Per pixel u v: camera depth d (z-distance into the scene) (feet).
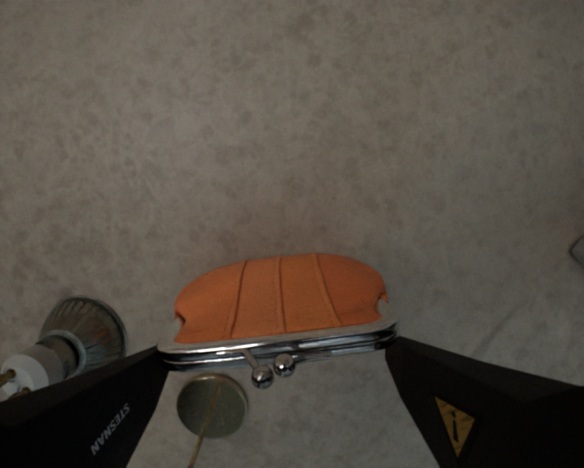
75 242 0.503
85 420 0.199
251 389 0.538
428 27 0.480
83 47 0.470
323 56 0.482
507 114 0.498
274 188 0.503
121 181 0.495
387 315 0.295
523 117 0.499
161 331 0.523
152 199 0.499
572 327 0.543
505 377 0.191
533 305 0.536
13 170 0.488
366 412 0.549
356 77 0.487
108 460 0.217
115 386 0.233
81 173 0.492
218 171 0.497
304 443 0.553
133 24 0.468
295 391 0.541
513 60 0.489
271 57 0.480
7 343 0.519
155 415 0.540
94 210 0.499
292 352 0.273
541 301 0.536
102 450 0.212
